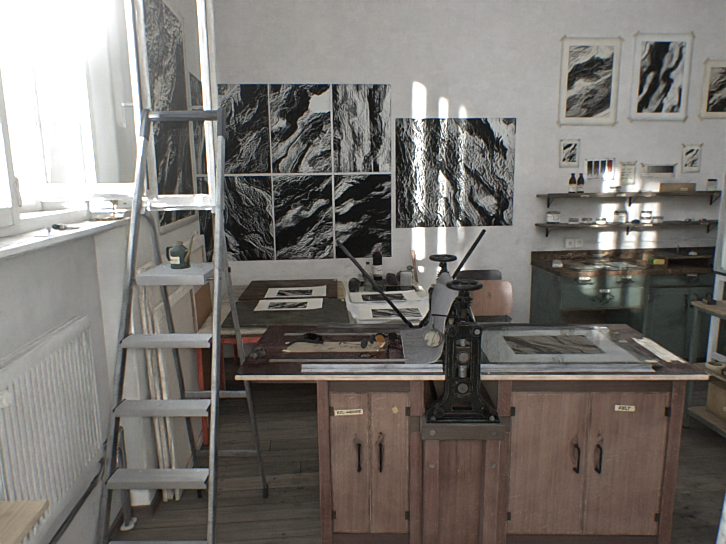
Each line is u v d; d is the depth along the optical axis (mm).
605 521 2386
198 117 2202
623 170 5033
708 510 2775
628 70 4871
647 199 5107
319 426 2333
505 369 2273
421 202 4914
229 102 4612
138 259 2721
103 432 2565
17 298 1854
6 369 1597
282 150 4722
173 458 2878
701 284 4647
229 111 4624
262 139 4690
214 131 2435
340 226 4888
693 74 4931
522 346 2529
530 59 4776
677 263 4833
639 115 4950
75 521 2244
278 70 4603
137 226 2122
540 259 5079
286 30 4552
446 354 2209
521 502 2382
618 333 2748
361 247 4937
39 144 2309
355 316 3728
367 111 4729
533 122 4879
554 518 2391
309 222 4856
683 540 2554
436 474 2280
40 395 1787
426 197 4910
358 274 4876
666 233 5186
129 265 2068
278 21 4533
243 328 3487
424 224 4950
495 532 2321
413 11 4615
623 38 4816
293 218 4838
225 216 4780
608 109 4915
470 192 4938
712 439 3501
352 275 4983
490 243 5046
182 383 2594
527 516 2393
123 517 2744
